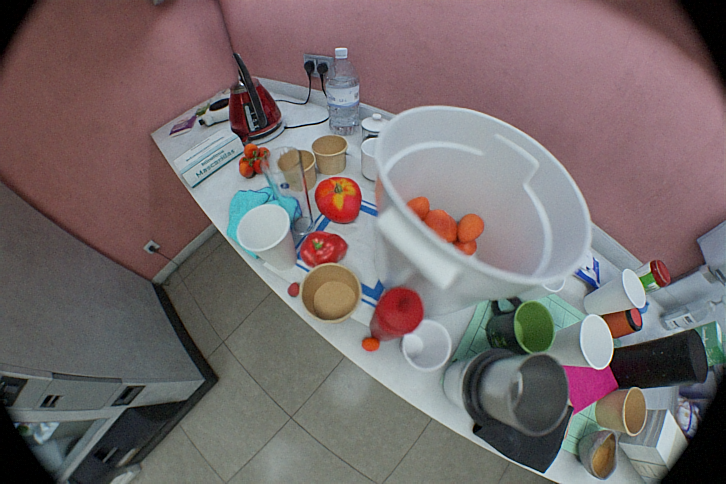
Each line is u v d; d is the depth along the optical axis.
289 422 0.846
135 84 0.599
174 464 0.601
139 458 0.524
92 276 0.577
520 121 0.412
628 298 0.234
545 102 0.342
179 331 0.979
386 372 0.314
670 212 0.226
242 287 1.262
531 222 0.268
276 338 1.099
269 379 0.968
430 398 0.286
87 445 0.257
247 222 0.338
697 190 0.155
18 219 0.274
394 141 0.271
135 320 0.687
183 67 0.738
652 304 0.317
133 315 0.698
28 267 0.264
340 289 0.389
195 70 0.796
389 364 0.321
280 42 0.679
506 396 0.149
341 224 0.478
